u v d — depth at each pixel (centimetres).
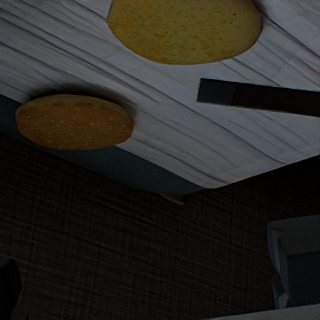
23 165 58.1
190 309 65.9
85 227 60.5
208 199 71.4
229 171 49.4
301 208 81.0
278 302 10.9
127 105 42.7
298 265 9.5
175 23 32.9
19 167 57.8
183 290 65.9
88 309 58.6
